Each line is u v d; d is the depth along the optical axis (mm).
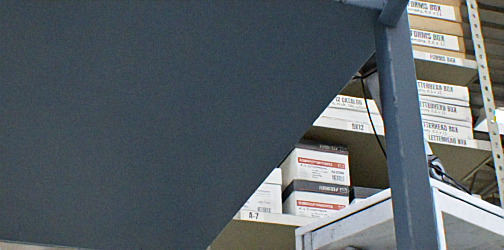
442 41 2743
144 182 1518
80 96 1266
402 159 1001
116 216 1642
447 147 2536
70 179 1501
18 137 1368
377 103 1771
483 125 5940
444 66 2677
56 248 6883
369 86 1778
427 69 2690
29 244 6810
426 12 2777
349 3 1089
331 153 2417
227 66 1205
